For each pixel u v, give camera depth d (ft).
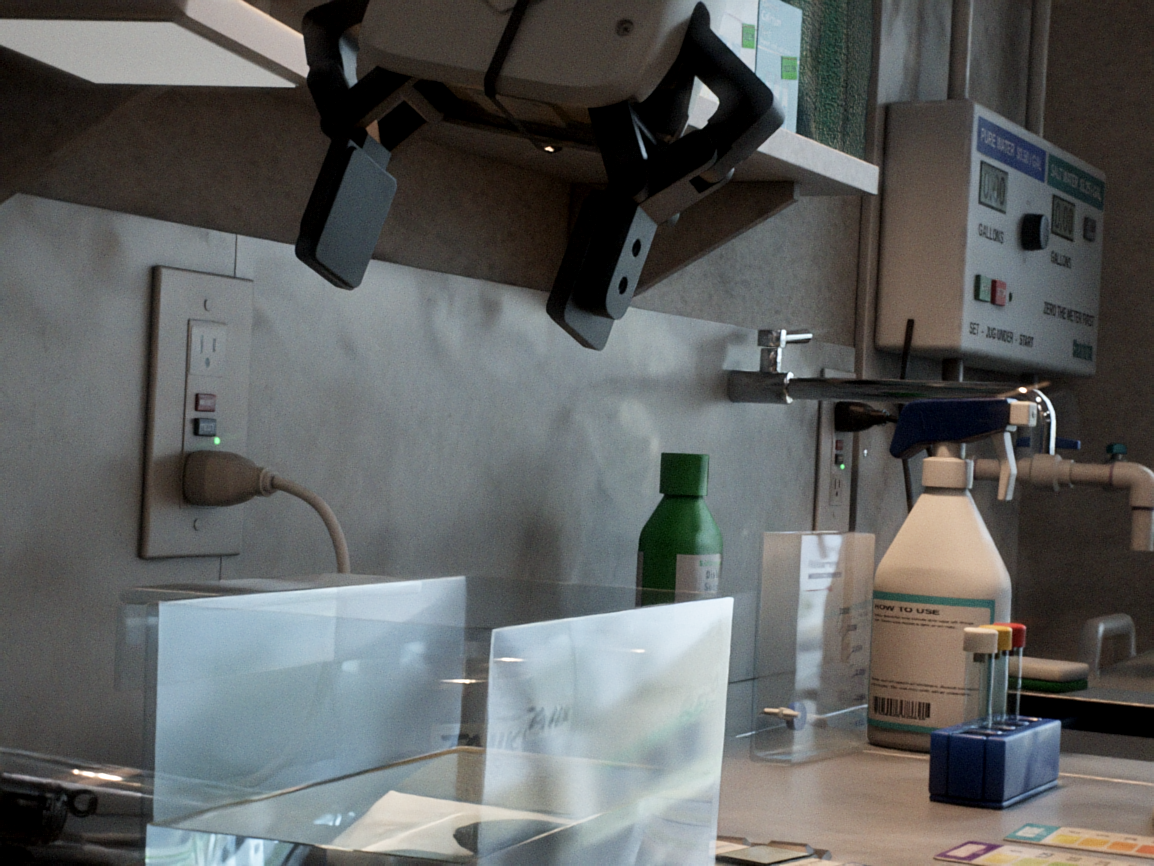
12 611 3.537
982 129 7.086
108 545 3.741
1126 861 3.707
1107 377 8.810
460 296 4.765
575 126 2.299
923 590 4.936
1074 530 8.853
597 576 5.426
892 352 7.215
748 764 4.609
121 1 2.575
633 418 5.572
